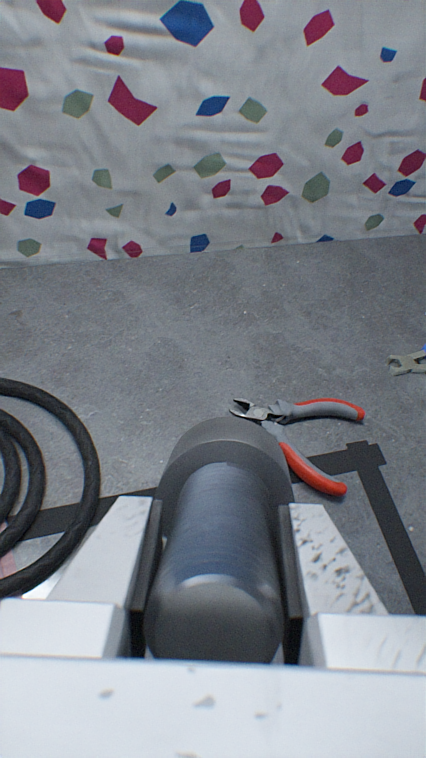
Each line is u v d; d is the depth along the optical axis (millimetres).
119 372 487
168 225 543
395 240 635
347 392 507
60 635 68
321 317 554
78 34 385
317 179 543
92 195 494
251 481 116
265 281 571
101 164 471
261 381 501
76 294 529
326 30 426
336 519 438
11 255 525
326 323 551
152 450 449
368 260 610
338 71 456
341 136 509
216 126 469
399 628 71
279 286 570
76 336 502
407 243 635
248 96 454
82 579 82
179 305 538
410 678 52
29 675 51
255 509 104
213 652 79
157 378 488
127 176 487
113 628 70
